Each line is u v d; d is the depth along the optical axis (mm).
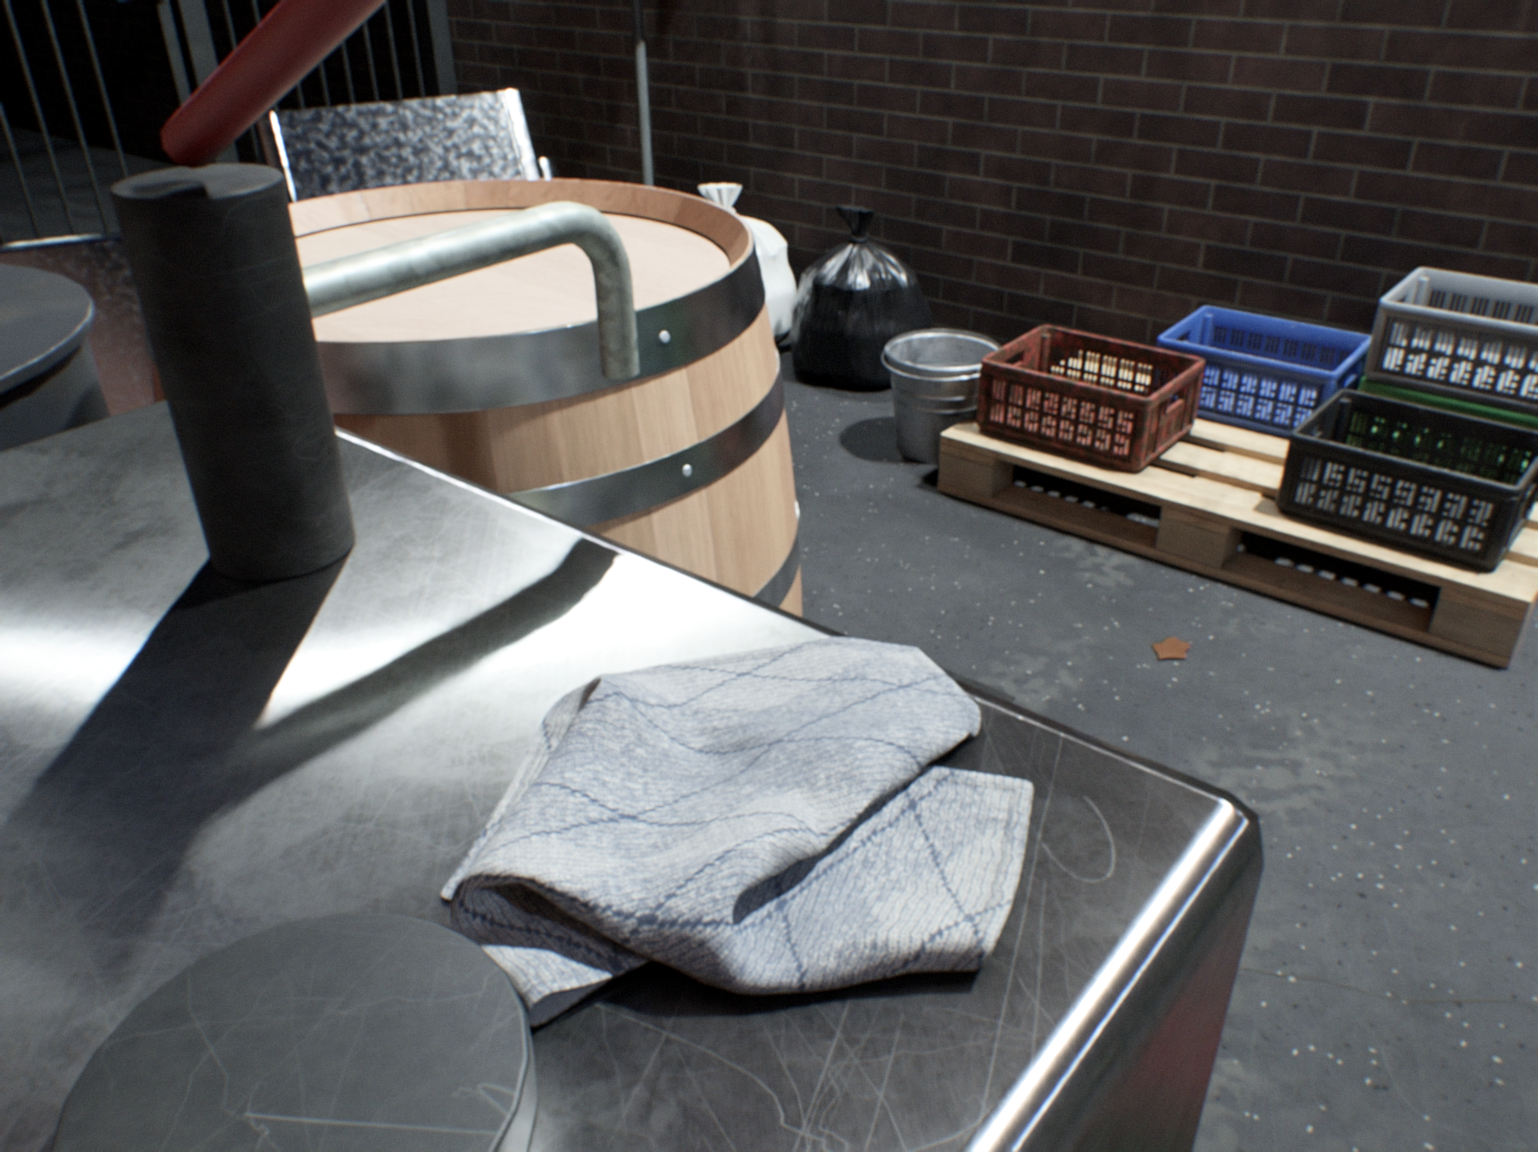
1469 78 2594
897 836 426
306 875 417
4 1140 331
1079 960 379
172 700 506
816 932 382
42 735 487
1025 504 2757
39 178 5987
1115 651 2281
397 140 2461
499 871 381
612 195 1444
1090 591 2468
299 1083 322
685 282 1201
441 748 476
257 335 536
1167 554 2554
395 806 447
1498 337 2398
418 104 2482
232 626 555
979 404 2774
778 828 395
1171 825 432
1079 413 2629
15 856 427
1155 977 381
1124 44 3015
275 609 567
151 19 5798
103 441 739
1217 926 413
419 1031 336
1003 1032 357
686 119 3984
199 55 3854
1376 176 2780
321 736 483
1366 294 2892
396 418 993
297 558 588
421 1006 343
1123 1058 365
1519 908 1712
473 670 522
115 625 557
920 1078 344
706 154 3989
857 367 3363
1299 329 2910
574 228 688
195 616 563
